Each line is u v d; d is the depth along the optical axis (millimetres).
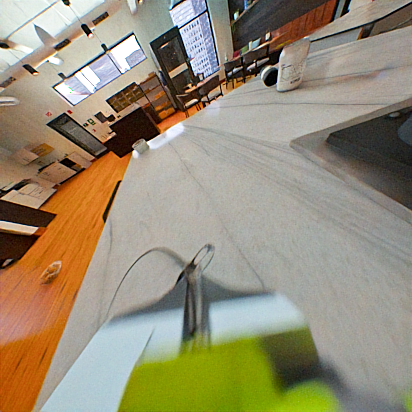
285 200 151
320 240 113
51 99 3882
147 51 3897
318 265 103
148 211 253
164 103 4735
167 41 3185
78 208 2402
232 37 4335
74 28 2454
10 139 4171
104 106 4432
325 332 82
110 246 230
